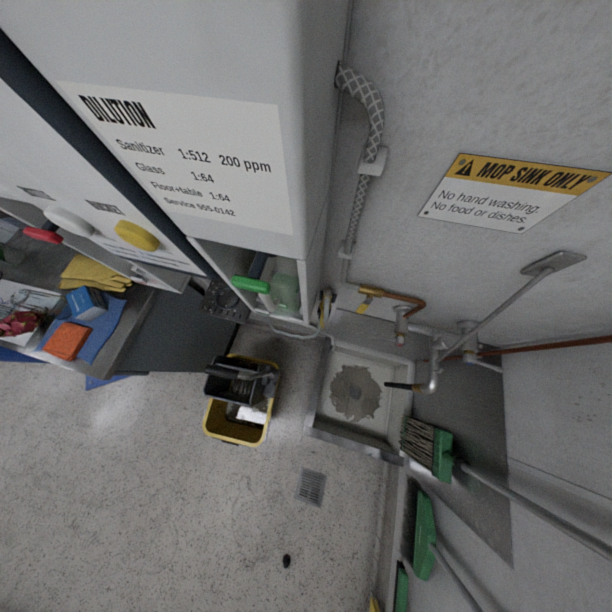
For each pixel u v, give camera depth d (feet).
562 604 1.334
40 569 3.771
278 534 3.801
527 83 0.528
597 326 1.420
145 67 0.334
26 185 0.742
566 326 1.524
